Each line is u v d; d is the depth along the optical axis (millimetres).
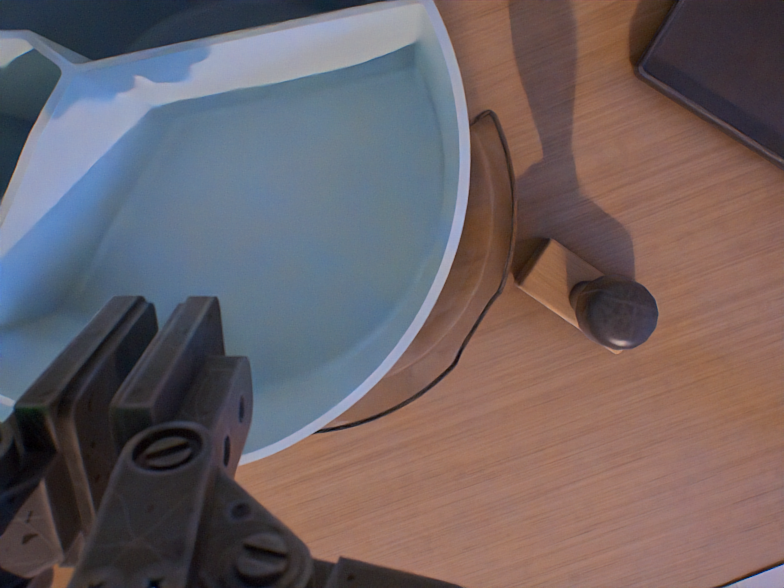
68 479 97
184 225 207
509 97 264
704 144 265
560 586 293
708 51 257
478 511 288
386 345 175
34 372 165
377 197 205
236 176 204
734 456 283
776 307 274
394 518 289
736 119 261
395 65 192
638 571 291
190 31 246
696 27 256
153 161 203
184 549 71
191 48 138
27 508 89
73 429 94
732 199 268
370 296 209
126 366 113
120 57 138
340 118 201
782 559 289
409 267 207
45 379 97
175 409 102
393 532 290
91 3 206
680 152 266
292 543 78
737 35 257
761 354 277
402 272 208
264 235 207
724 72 258
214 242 207
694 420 281
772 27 256
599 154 267
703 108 255
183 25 246
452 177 171
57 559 95
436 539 290
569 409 281
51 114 140
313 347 211
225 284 209
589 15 259
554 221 271
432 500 288
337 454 286
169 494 78
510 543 290
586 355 278
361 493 288
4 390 151
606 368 279
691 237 271
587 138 266
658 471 285
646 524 288
